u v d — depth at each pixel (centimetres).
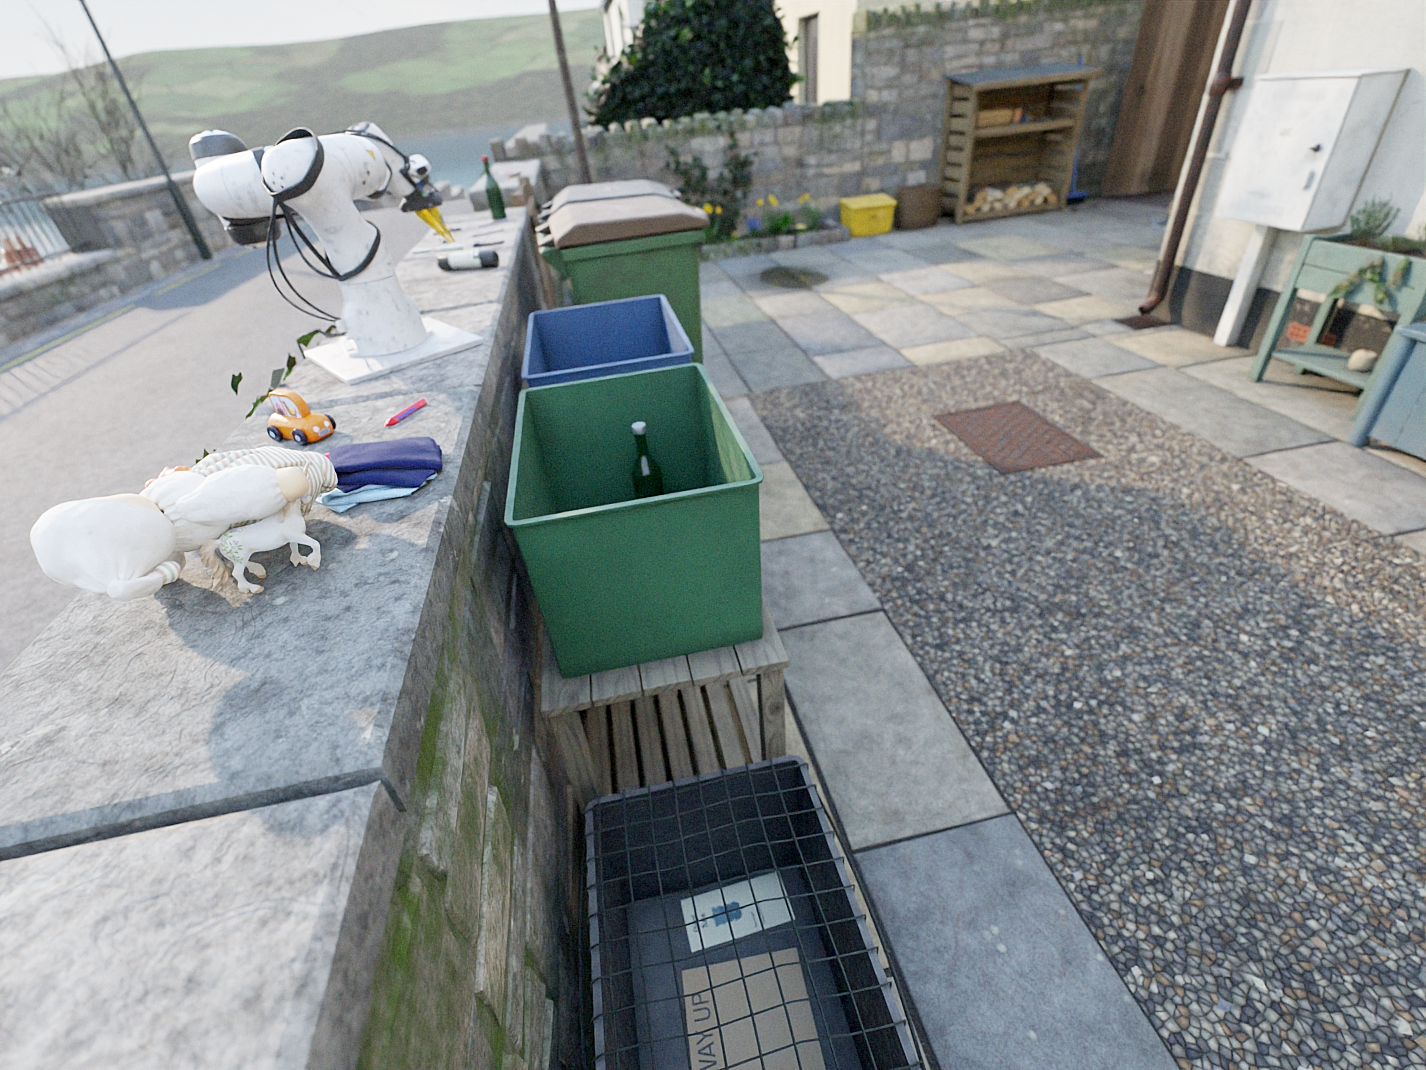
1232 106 322.4
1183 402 295.6
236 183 123.6
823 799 150.1
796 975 120.2
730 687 169.8
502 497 131.9
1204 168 342.3
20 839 49.7
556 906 113.7
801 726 168.1
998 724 163.0
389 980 52.1
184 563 73.6
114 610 72.0
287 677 60.8
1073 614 192.2
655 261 220.3
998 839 138.8
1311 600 188.3
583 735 121.4
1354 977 113.6
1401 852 129.8
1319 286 271.1
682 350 165.1
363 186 126.4
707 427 144.6
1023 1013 113.3
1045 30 618.7
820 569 219.5
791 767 117.8
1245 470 246.5
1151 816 140.3
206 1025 37.6
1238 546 210.8
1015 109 631.1
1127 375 324.5
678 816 111.2
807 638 193.1
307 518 85.2
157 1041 37.1
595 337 199.8
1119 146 654.1
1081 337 372.4
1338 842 132.4
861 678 178.6
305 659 62.7
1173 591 196.4
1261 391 297.4
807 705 172.7
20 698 61.8
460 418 108.5
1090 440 275.6
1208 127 327.8
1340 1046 106.2
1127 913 125.2
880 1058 95.6
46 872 46.4
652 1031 115.6
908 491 255.5
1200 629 183.0
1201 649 177.0
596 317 196.8
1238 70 316.5
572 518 98.5
